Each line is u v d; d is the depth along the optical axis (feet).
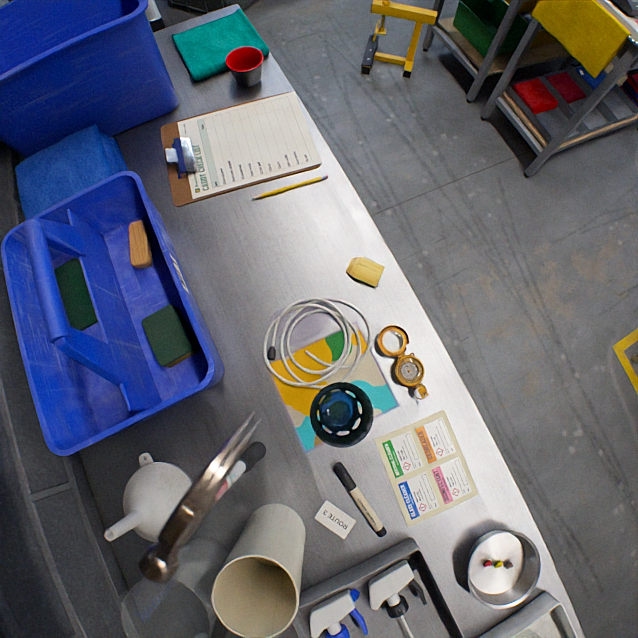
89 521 1.590
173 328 1.824
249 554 1.132
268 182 2.201
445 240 5.322
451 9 6.911
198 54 2.473
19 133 1.898
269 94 2.408
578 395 4.681
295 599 1.197
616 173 5.746
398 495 1.710
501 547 1.628
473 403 1.838
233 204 2.158
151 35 1.811
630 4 2.747
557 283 5.143
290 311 1.960
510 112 5.329
